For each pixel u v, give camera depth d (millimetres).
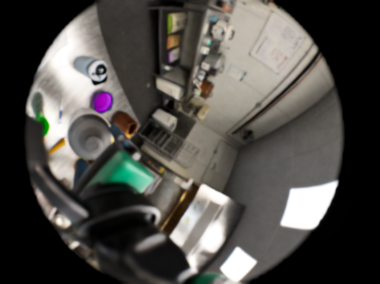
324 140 602
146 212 50
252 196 1635
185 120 3632
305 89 912
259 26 719
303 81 858
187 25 1235
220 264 878
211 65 1311
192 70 1318
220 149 3378
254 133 2552
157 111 2760
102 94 428
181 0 691
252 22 727
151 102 2469
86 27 133
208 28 824
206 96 1896
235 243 1098
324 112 652
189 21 1152
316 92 751
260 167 1929
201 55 1210
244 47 1144
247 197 1749
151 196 2528
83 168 90
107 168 52
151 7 657
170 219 2214
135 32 888
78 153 88
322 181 435
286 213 738
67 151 343
